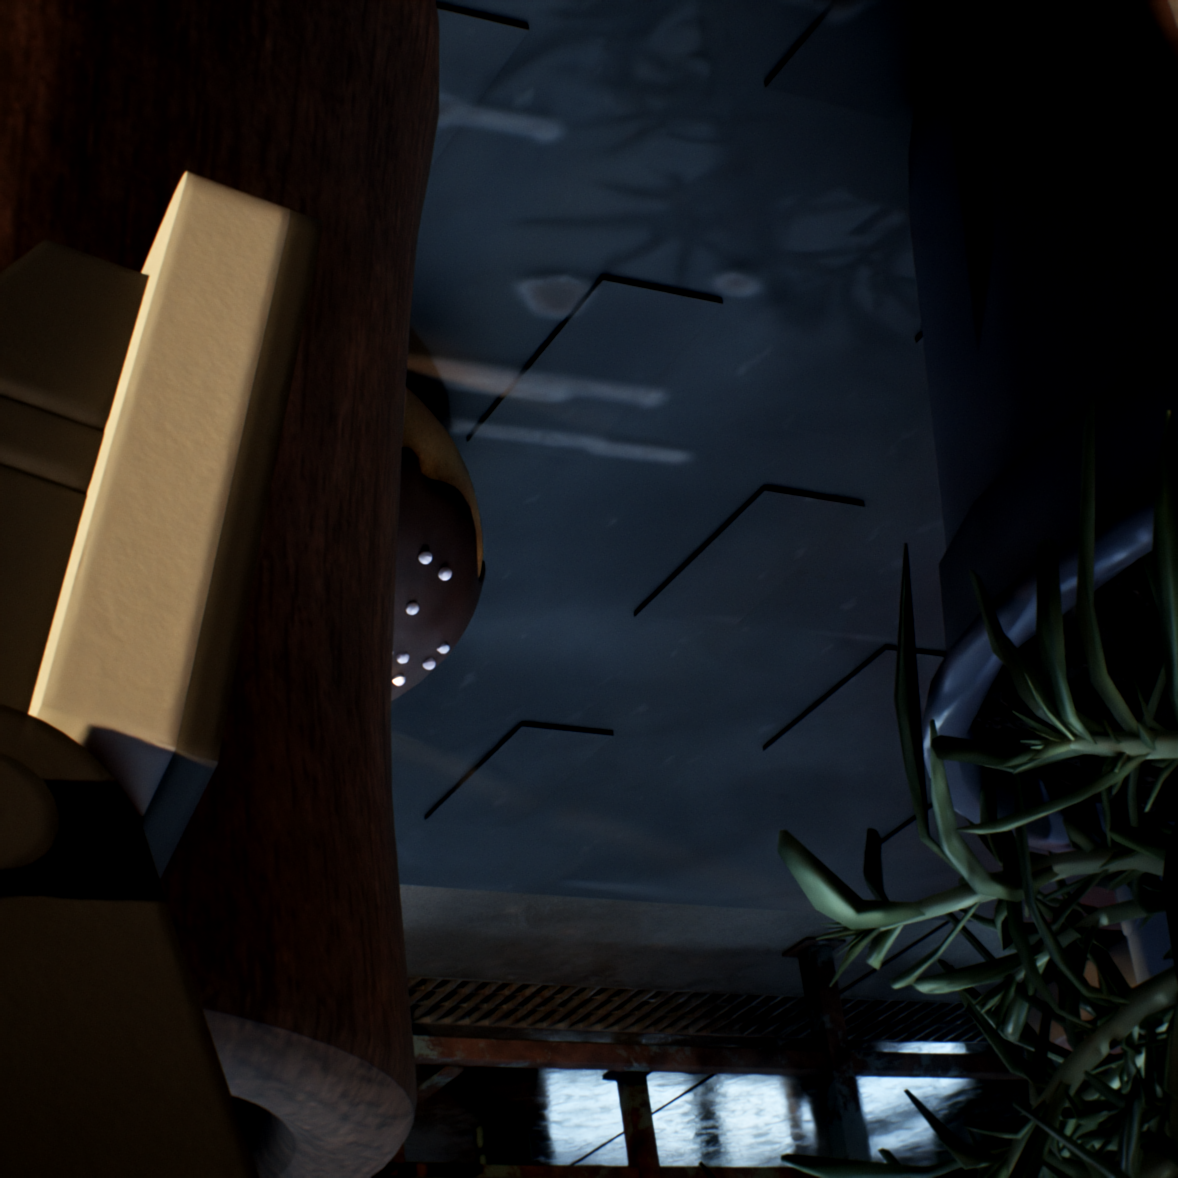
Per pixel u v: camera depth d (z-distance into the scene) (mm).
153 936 82
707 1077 3312
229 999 156
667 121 370
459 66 351
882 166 386
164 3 180
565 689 531
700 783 583
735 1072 2771
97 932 81
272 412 104
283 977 161
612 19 348
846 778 592
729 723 556
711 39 355
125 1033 79
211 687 92
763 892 650
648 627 511
